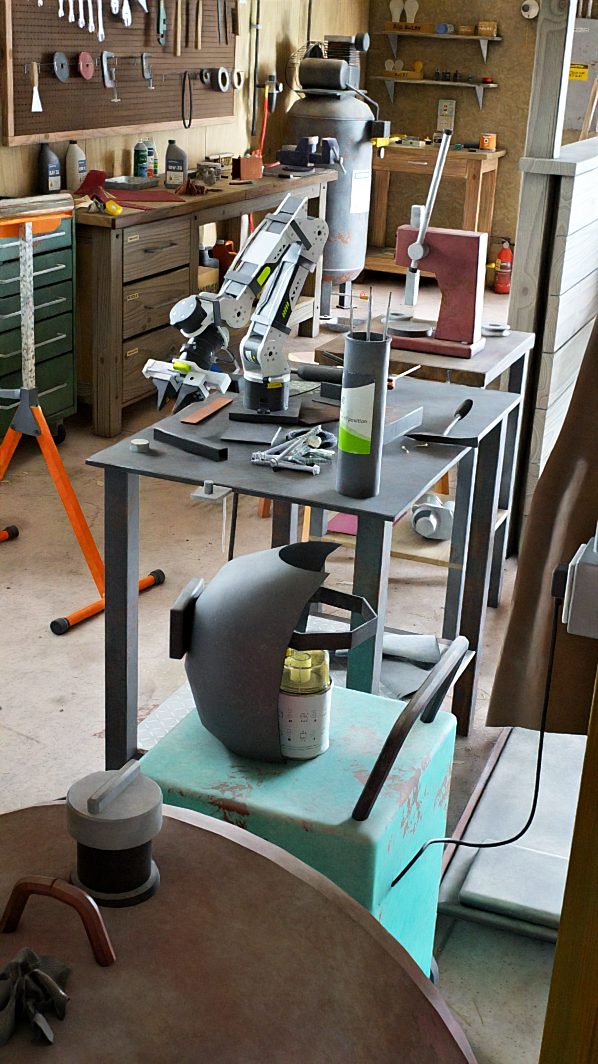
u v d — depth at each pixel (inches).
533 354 164.86
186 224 225.11
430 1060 48.15
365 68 354.40
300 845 69.98
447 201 357.29
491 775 115.38
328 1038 45.13
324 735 75.85
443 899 98.26
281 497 90.47
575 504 70.39
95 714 129.64
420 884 80.27
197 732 77.84
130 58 240.47
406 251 134.71
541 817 109.25
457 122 349.66
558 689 73.36
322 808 70.91
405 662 121.40
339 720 80.01
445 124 348.87
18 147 215.32
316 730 75.14
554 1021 75.99
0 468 155.89
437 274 134.20
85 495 188.48
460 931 100.94
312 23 316.30
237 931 46.88
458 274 133.36
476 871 99.75
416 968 50.77
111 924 45.72
